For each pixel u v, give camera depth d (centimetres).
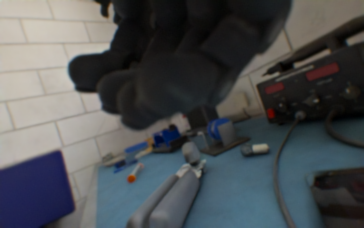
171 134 60.8
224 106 91.6
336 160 17.6
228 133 37.1
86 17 137.8
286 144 26.9
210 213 16.1
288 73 33.7
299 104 33.6
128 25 6.8
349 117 29.2
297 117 33.0
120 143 131.1
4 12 111.1
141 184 32.9
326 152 19.9
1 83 103.3
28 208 87.7
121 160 68.4
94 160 119.6
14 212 86.0
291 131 30.4
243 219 13.8
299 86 32.6
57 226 102.7
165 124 154.8
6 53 107.4
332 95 28.6
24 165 92.1
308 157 20.2
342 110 27.4
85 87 5.6
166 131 60.0
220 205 16.8
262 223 12.7
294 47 55.8
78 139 117.3
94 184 49.6
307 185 15.2
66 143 113.3
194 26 5.5
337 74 27.2
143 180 35.2
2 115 100.6
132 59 6.8
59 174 94.6
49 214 89.0
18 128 102.9
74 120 118.4
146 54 6.5
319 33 49.6
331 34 32.7
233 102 85.3
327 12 47.0
